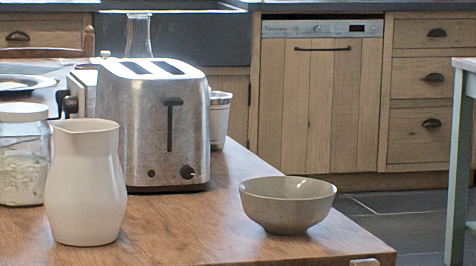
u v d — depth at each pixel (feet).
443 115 19.823
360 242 6.010
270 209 5.958
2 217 6.267
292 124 19.091
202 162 6.850
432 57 19.574
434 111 19.762
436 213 18.635
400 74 19.466
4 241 5.856
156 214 6.407
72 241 5.780
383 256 5.864
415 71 19.532
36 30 17.669
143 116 6.695
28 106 6.521
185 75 6.853
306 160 19.277
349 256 5.812
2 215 6.304
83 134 5.666
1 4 17.343
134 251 5.757
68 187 5.713
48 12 17.670
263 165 7.594
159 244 5.879
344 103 19.280
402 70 19.463
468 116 15.679
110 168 5.768
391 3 19.068
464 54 19.727
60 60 11.455
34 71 10.983
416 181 20.090
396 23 19.281
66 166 5.725
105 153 5.748
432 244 17.004
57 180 5.746
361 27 19.125
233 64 18.531
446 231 16.081
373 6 18.990
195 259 5.662
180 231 6.108
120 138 6.760
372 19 19.184
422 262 16.172
